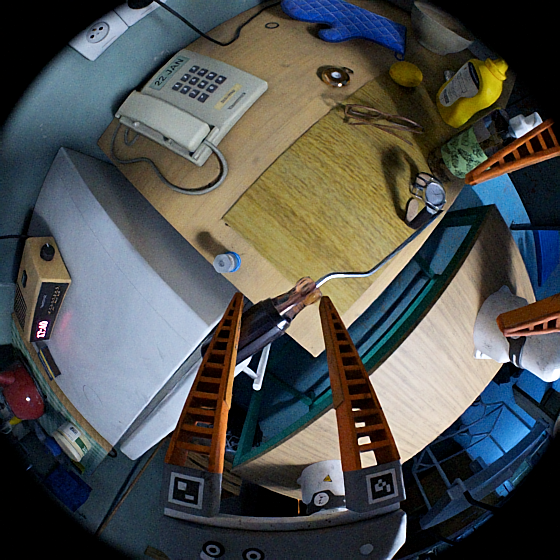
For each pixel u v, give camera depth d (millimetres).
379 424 81
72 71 111
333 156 279
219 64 223
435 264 1003
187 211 306
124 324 245
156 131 227
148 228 306
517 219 887
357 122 266
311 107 268
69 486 375
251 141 284
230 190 297
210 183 297
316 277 308
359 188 284
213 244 311
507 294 287
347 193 286
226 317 135
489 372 347
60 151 211
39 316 209
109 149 294
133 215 293
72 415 288
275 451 408
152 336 244
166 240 329
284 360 1138
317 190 289
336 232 296
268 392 1179
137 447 300
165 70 212
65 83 119
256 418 674
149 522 585
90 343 258
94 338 255
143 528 509
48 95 106
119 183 337
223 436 86
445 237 975
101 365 263
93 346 258
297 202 293
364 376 104
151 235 297
